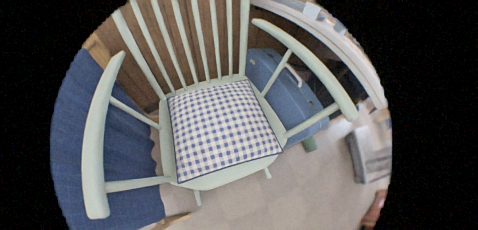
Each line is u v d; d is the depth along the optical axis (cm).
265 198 69.3
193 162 29.0
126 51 33.5
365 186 65.0
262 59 46.1
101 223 13.3
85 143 11.2
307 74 85.3
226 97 32.9
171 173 33.2
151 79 31.6
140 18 14.1
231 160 29.9
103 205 9.5
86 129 11.9
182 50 49.4
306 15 13.6
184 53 51.9
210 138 29.4
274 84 46.1
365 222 43.9
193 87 42.4
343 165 73.7
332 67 41.8
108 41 22.4
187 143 29.6
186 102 33.0
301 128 28.5
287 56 23.3
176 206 67.8
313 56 17.4
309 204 66.4
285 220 64.2
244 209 67.6
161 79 62.7
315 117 23.0
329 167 73.8
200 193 70.6
